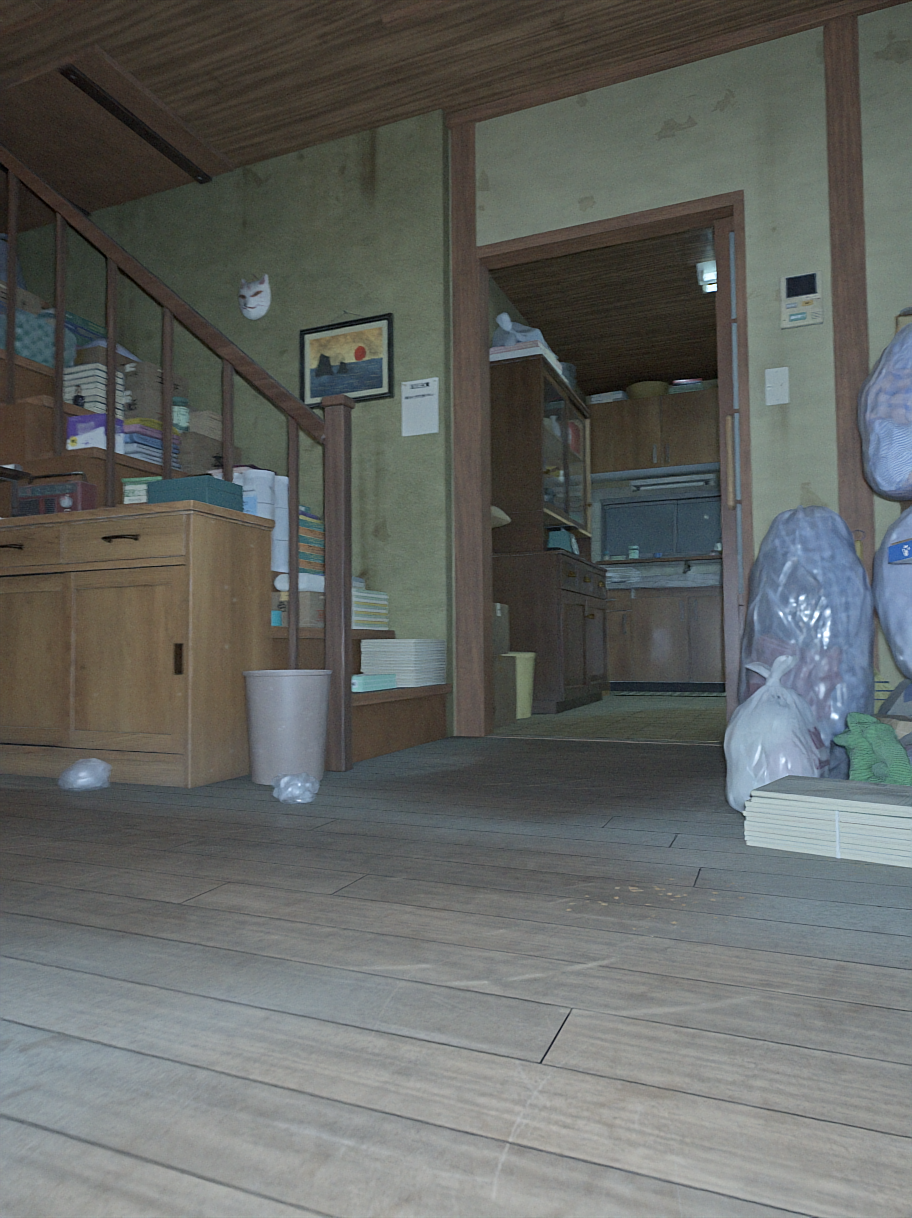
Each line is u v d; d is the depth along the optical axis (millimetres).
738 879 1126
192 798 1776
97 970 824
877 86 2535
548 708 3960
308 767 1959
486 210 3041
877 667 2458
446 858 1251
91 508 2359
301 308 3266
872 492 2483
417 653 2710
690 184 2749
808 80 2616
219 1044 668
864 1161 509
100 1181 496
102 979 802
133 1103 582
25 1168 510
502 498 4095
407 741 2633
